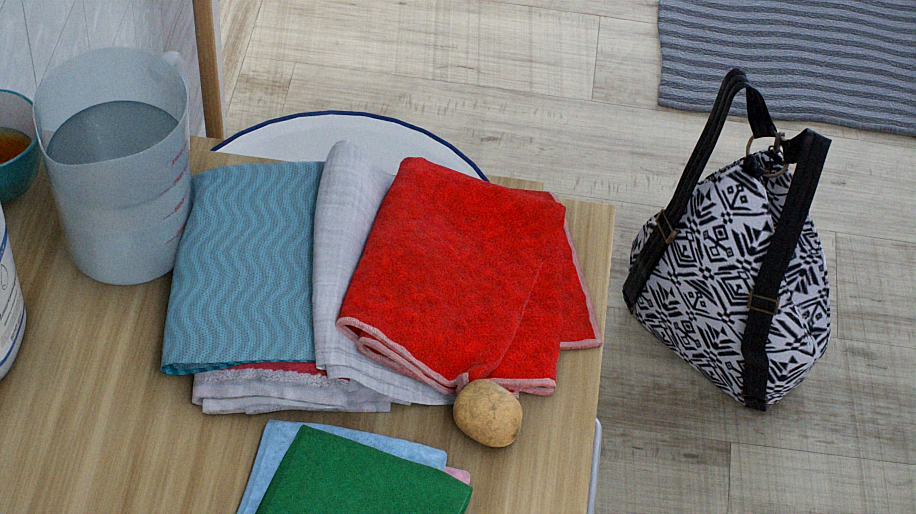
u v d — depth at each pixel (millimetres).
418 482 1124
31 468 1144
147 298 1243
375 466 1134
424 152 2011
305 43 2703
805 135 1980
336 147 1241
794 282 2185
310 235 1237
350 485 1130
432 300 1195
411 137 2014
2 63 1432
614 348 2352
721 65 2716
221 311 1195
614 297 2409
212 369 1181
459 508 1118
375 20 2746
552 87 2669
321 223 1217
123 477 1144
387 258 1202
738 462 2242
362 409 1188
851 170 2594
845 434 2279
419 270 1203
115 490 1137
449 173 1277
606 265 1287
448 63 2691
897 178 2589
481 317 1205
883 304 2427
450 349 1185
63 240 1273
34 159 1260
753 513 2192
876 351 2372
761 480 2225
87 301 1238
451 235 1243
